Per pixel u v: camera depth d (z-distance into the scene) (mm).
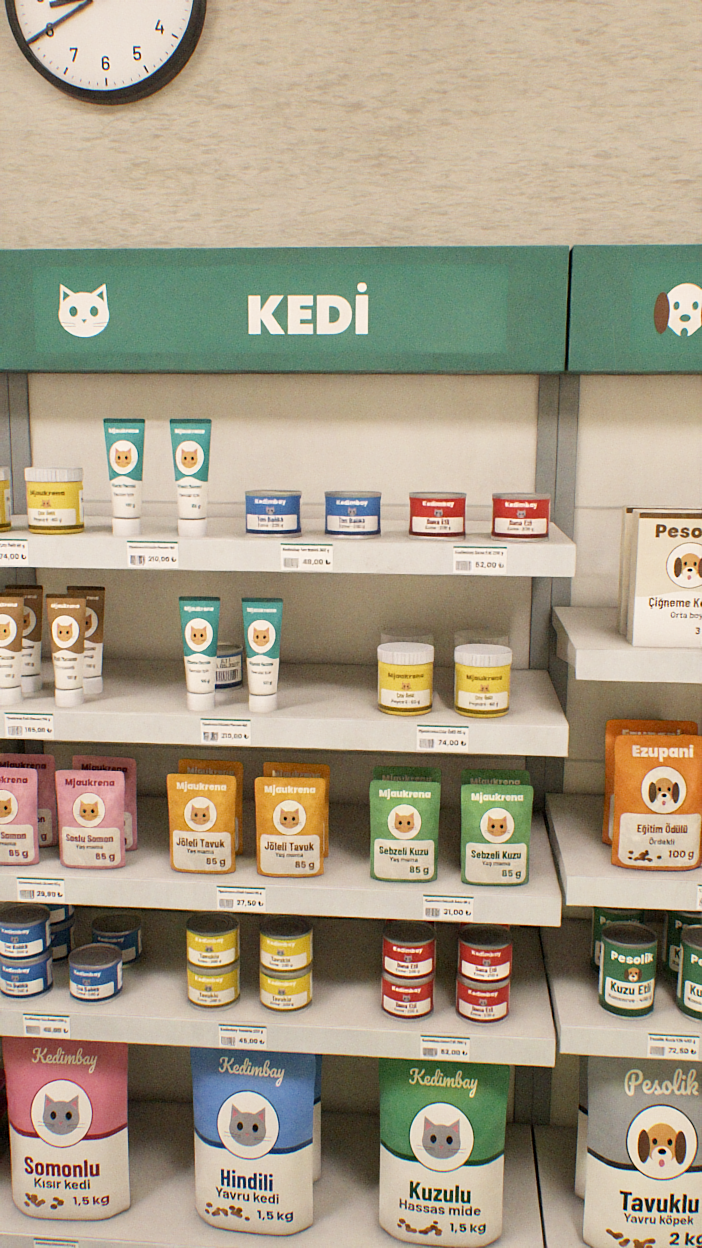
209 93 1671
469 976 1502
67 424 1741
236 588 1761
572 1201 1675
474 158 1653
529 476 1691
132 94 1653
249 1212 1589
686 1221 1532
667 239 1648
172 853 1515
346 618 1754
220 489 1737
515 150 1646
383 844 1475
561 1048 1476
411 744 1424
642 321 1535
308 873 1496
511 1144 1807
